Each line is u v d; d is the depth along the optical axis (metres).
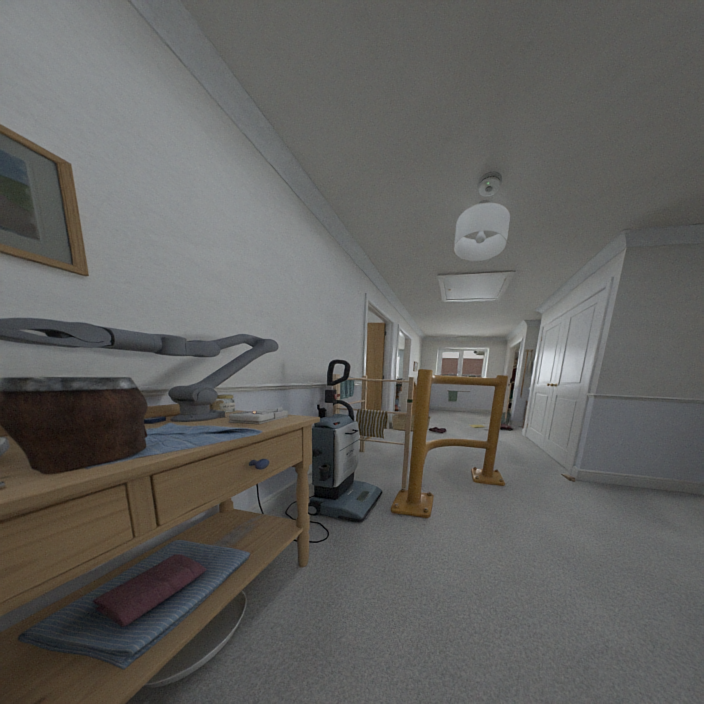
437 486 1.544
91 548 0.322
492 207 1.124
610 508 1.356
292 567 0.850
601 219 1.319
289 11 0.608
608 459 1.687
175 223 0.699
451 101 0.790
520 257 1.753
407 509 1.217
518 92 0.758
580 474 1.728
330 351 1.603
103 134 0.549
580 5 0.579
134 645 0.426
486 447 1.641
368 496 1.284
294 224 1.162
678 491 1.614
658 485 1.634
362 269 1.933
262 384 1.052
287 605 0.710
